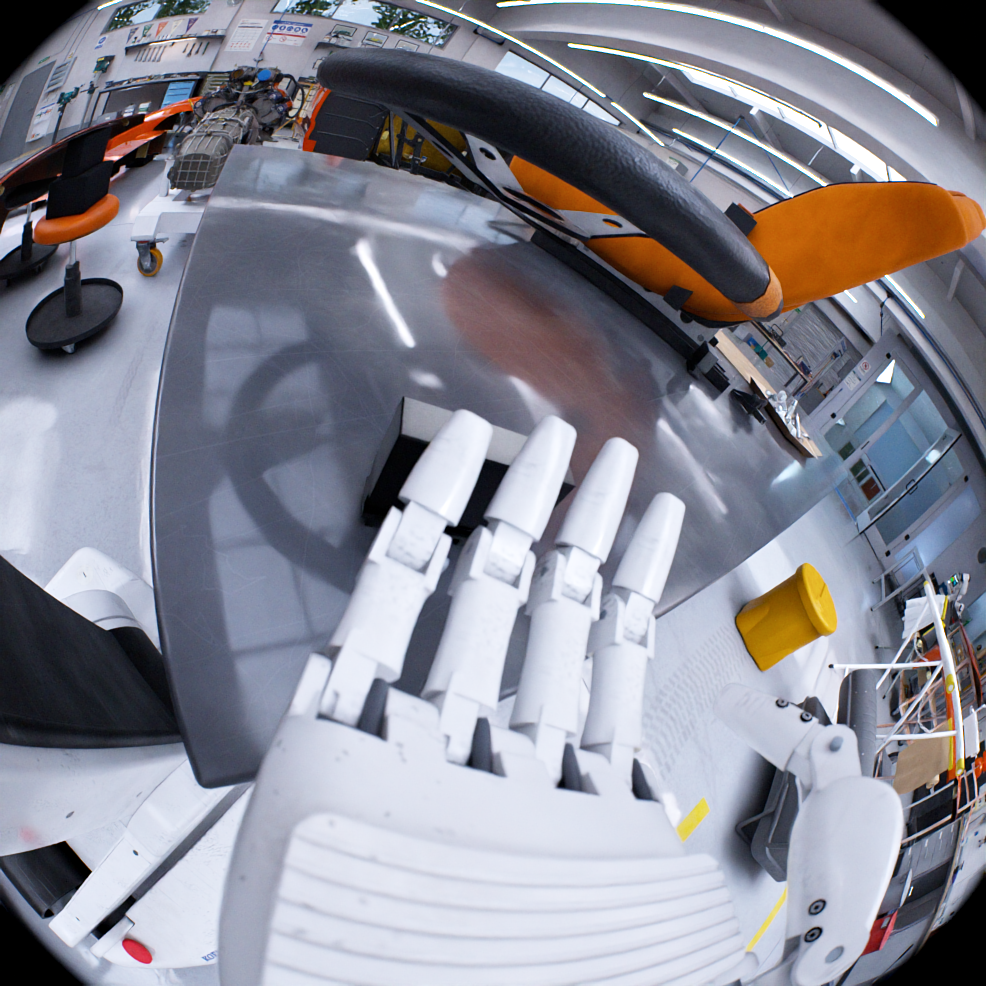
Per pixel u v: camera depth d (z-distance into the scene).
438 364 0.262
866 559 4.496
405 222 0.426
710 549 0.291
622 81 5.393
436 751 0.055
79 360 0.848
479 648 0.078
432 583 0.082
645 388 0.425
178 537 0.124
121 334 0.991
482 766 0.060
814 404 6.463
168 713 0.217
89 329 0.816
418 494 0.087
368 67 0.094
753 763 1.164
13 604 0.088
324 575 0.146
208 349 0.179
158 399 0.149
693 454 0.384
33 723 0.055
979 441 2.730
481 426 0.093
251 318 0.208
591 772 0.067
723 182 3.270
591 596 0.100
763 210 0.430
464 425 0.091
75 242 0.643
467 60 4.456
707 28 1.501
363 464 0.186
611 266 0.617
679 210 0.110
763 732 0.068
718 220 0.114
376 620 0.072
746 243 0.124
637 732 0.083
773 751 0.064
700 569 0.267
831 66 0.811
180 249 1.393
